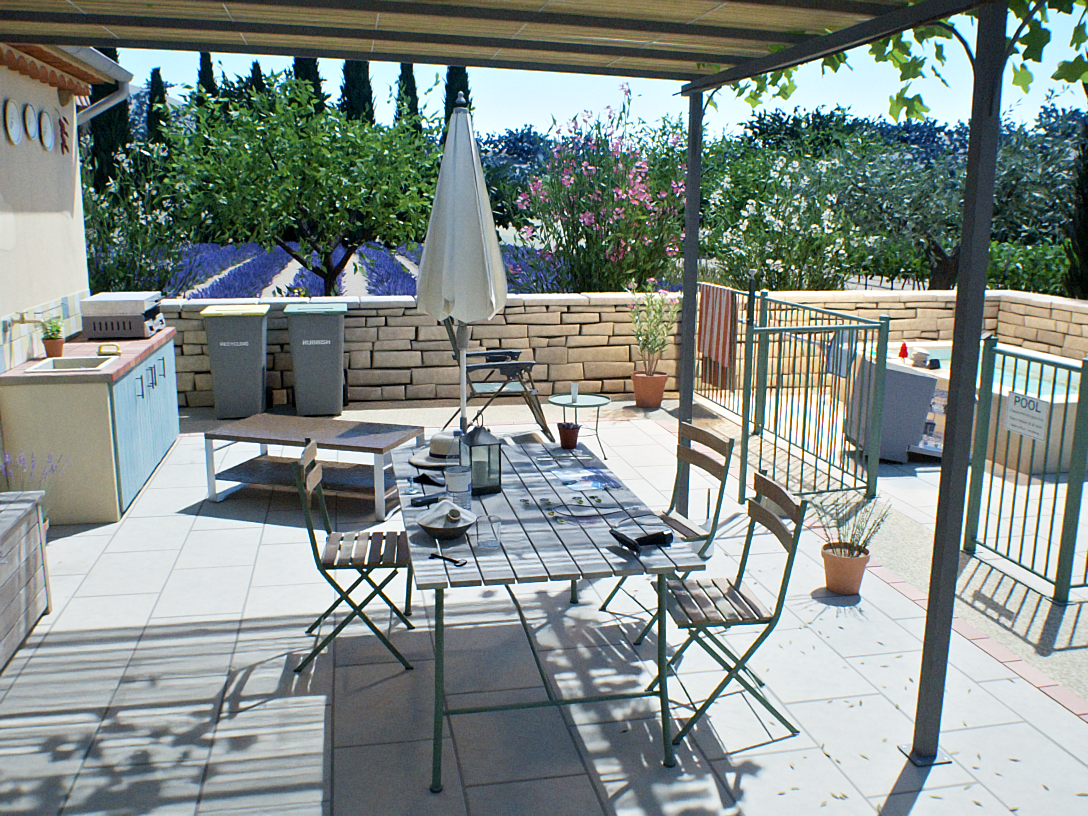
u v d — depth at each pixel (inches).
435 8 141.94
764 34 152.07
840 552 184.00
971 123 111.46
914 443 272.19
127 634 162.31
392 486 227.79
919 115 131.07
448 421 310.52
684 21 150.74
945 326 399.19
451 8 142.37
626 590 183.19
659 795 118.68
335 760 125.86
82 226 282.98
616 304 371.57
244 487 248.69
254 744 129.35
